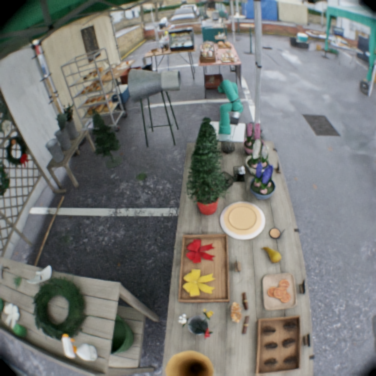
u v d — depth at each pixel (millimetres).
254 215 1382
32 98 2329
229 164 1741
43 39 2205
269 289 1069
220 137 2082
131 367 1065
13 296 969
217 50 4206
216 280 1151
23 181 2311
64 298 954
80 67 3148
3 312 882
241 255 1238
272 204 1447
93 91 3208
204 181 1271
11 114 1880
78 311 902
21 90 2073
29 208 2428
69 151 2744
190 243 1296
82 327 880
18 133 2057
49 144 2516
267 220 1371
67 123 2874
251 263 1197
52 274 1086
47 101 2670
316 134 3113
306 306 975
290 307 977
